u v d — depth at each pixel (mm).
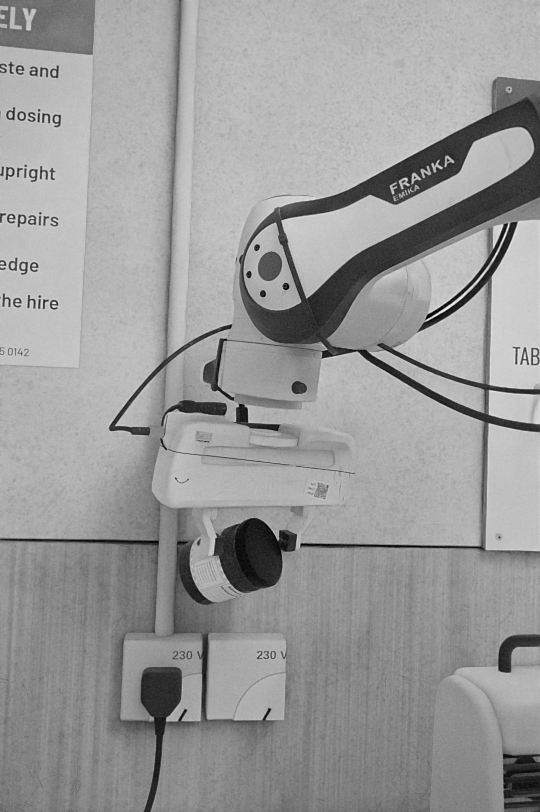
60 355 786
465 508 839
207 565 655
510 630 841
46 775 770
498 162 433
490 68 863
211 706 761
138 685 753
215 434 613
